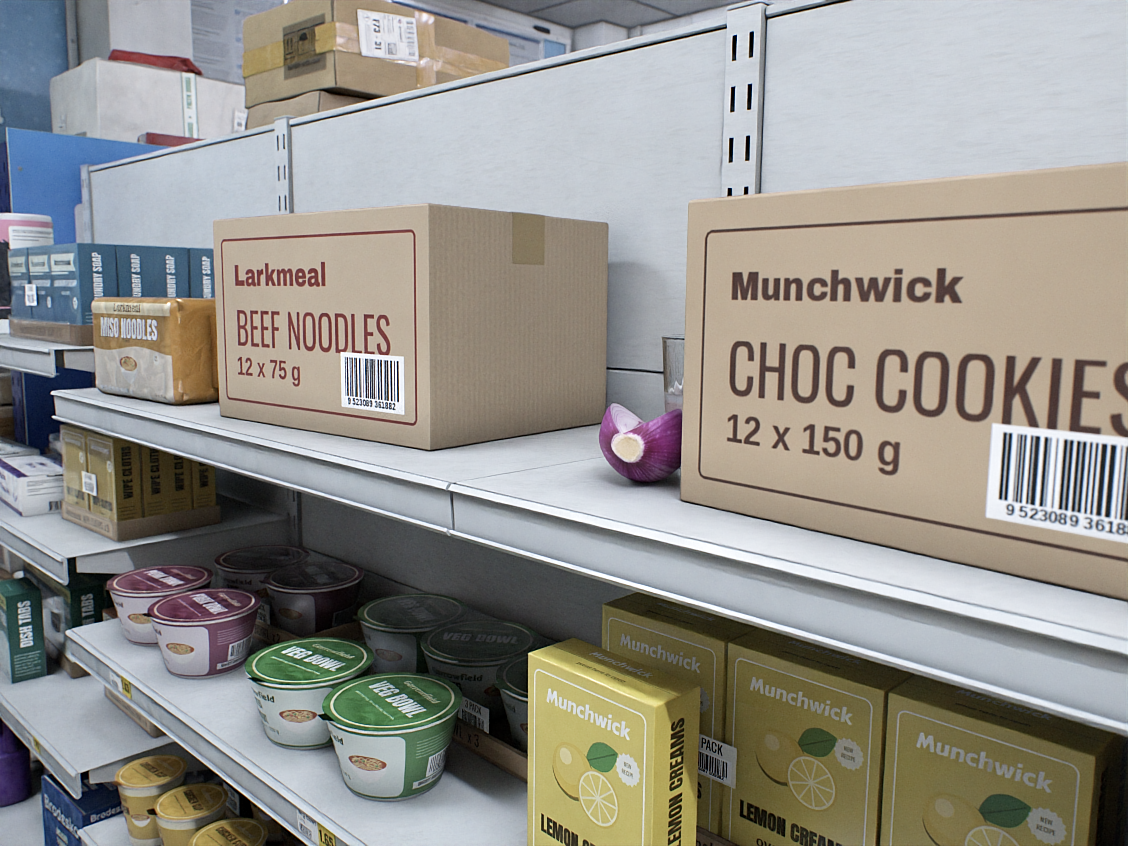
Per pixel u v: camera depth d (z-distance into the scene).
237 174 1.701
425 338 0.853
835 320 0.561
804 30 0.897
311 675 1.036
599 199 1.098
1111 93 0.723
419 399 0.866
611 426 0.704
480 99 1.227
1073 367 0.463
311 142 1.519
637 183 1.056
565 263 0.989
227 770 1.059
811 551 0.540
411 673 1.044
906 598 0.469
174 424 1.066
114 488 1.478
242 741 1.062
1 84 3.153
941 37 0.808
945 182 0.504
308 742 1.039
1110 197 0.445
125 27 3.135
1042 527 0.480
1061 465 0.471
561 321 0.992
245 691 1.194
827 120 0.889
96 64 2.530
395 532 1.449
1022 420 0.484
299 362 0.980
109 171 2.114
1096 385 0.456
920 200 0.515
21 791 2.033
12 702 1.682
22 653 1.766
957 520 0.514
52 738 1.549
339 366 0.938
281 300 0.990
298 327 0.975
